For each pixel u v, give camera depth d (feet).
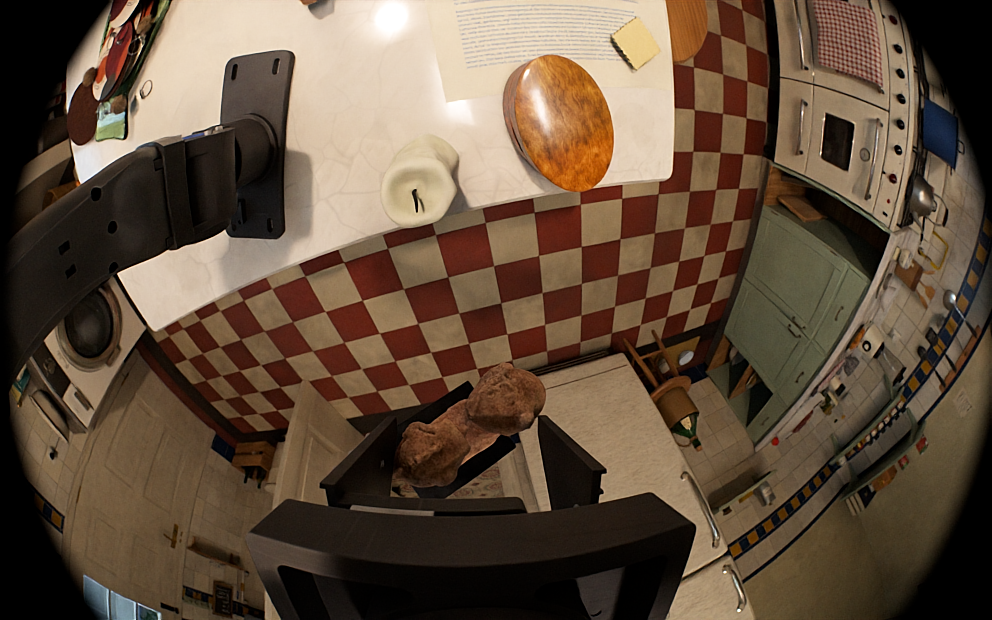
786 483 4.033
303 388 4.619
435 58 0.625
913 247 1.450
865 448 2.736
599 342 5.620
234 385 4.557
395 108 0.696
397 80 0.644
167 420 3.866
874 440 2.508
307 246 0.890
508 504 0.236
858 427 3.062
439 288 4.230
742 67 2.534
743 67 2.532
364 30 0.520
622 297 5.007
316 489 3.918
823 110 1.807
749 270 4.606
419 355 4.954
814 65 1.498
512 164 0.874
